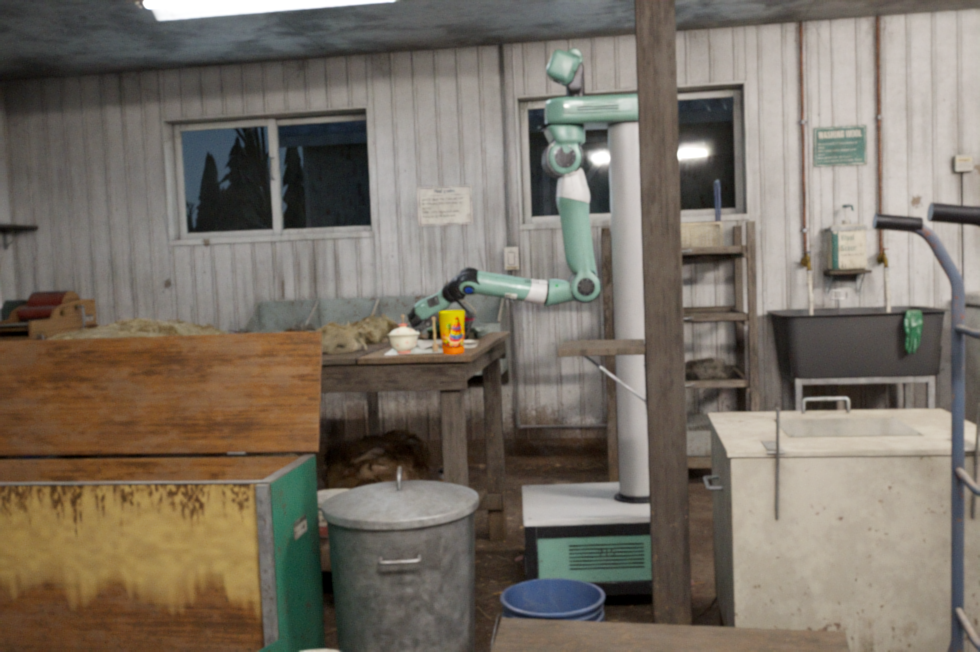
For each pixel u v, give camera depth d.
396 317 5.128
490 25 4.564
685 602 2.214
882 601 2.116
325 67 5.109
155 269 5.331
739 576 2.157
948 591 2.094
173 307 5.326
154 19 4.222
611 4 4.280
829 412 2.607
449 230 5.078
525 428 5.093
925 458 2.082
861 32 4.714
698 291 4.914
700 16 4.554
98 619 2.250
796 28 4.757
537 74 4.955
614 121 2.934
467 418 5.135
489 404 3.655
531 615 2.209
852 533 2.115
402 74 5.056
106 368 2.603
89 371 2.608
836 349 4.336
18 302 5.064
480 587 3.163
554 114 2.921
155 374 2.578
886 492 2.099
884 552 2.108
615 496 3.081
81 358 2.619
